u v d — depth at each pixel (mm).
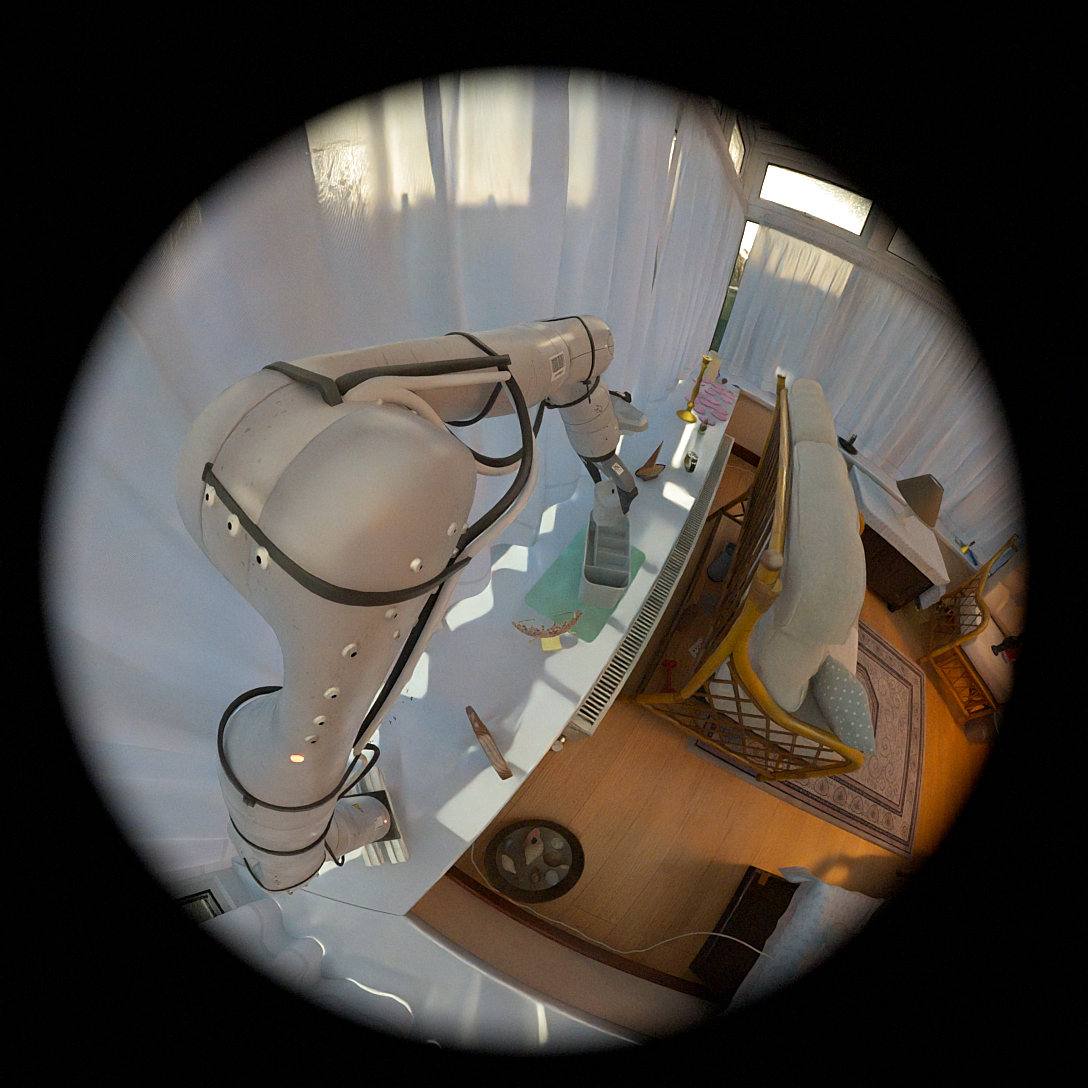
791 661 496
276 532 62
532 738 592
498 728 601
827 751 535
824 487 448
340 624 75
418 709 610
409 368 97
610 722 1073
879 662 1135
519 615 744
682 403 1375
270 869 138
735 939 442
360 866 400
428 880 405
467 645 698
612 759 995
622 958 531
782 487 552
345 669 86
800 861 665
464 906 549
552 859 768
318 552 65
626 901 679
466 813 497
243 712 127
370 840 363
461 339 161
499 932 493
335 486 66
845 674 488
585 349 258
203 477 61
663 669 1187
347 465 68
